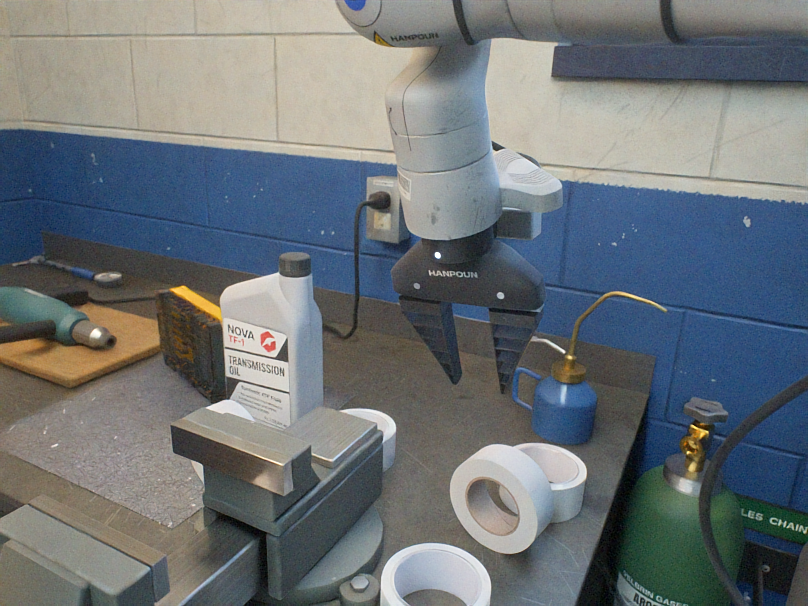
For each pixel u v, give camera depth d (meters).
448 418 0.953
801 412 0.958
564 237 1.058
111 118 1.489
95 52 1.457
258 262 1.393
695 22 0.261
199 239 1.459
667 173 0.957
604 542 1.110
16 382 1.014
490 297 0.497
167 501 0.737
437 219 0.447
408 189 0.448
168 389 1.005
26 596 0.396
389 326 1.263
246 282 0.835
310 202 1.284
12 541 0.414
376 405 0.984
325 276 1.316
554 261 1.077
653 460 1.088
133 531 0.689
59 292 1.250
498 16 0.329
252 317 0.826
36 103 1.602
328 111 1.207
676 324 1.010
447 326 0.554
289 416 0.839
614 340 1.064
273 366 0.831
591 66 0.949
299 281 0.790
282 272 0.791
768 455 0.997
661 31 0.278
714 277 0.965
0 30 1.560
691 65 0.888
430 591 0.621
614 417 0.975
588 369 1.091
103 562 0.396
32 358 1.058
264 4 1.211
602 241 1.030
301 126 1.245
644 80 0.939
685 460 0.956
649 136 0.956
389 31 0.367
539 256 1.087
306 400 0.841
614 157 0.987
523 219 0.521
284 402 0.837
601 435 0.921
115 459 0.814
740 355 0.977
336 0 0.377
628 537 0.980
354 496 0.666
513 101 1.037
